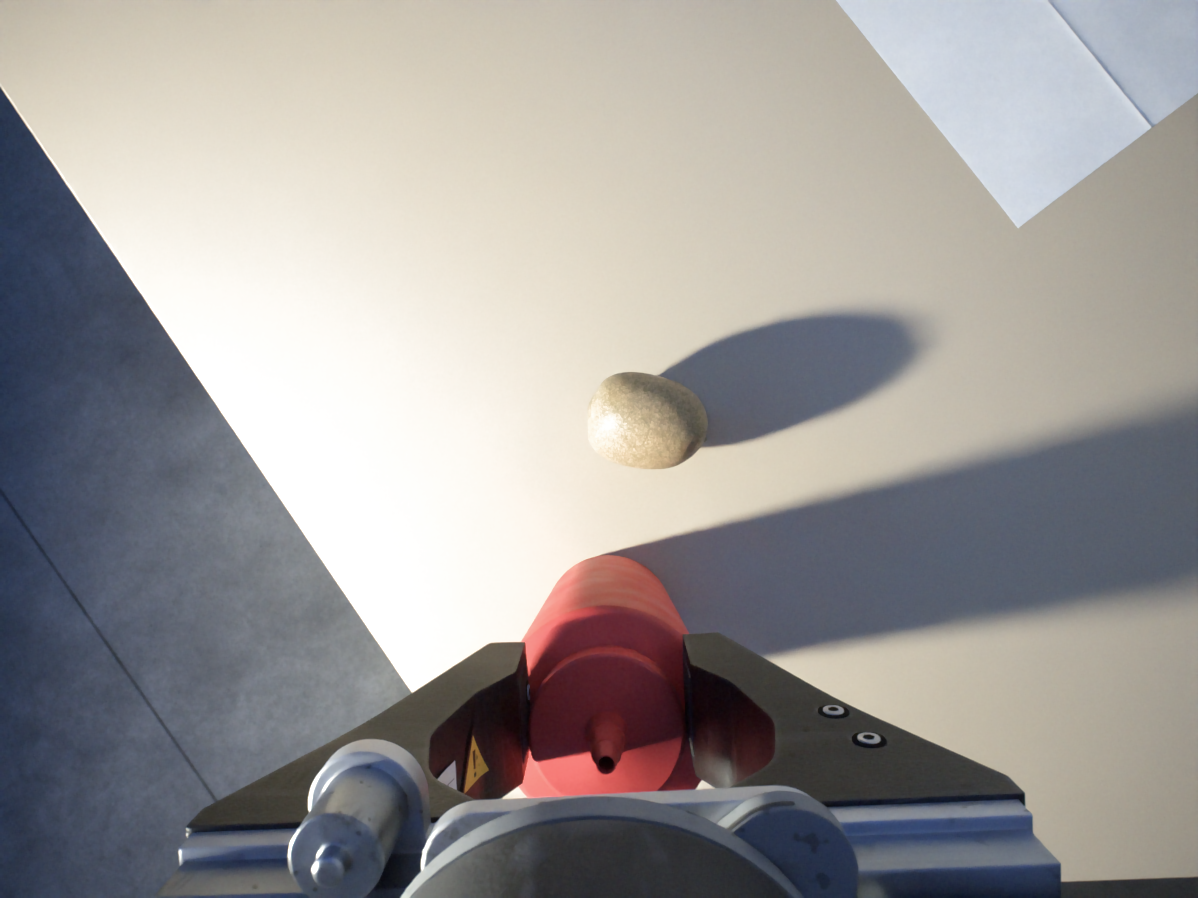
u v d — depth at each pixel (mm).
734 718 162
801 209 361
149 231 368
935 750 129
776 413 357
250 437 362
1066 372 355
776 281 360
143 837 1059
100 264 1099
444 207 365
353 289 364
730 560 354
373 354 363
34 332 1096
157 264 367
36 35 374
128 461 1084
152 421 1086
